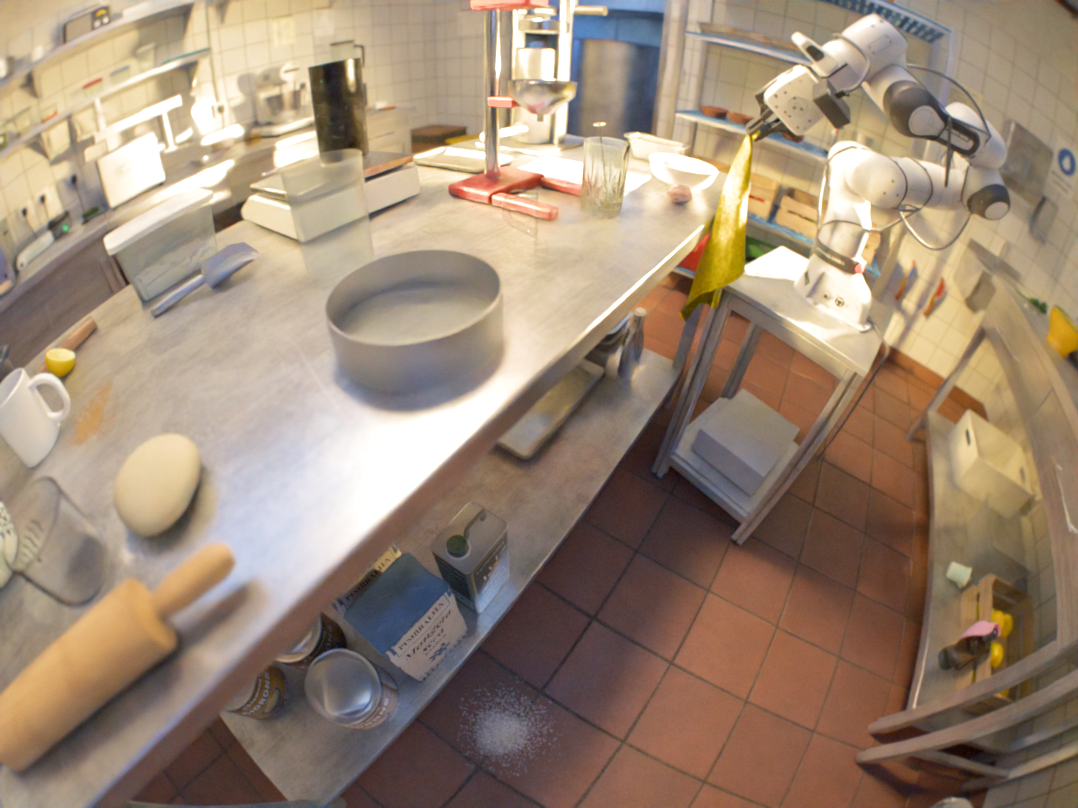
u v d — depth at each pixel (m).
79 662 0.126
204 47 1.265
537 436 1.245
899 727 0.627
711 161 1.960
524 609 1.084
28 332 0.846
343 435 0.342
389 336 0.419
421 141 2.606
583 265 0.562
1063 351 0.574
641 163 1.022
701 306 1.297
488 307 0.481
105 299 1.150
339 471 0.316
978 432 1.166
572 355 0.451
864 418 1.633
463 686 0.924
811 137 1.609
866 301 0.770
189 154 1.560
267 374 0.393
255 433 0.338
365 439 0.341
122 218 1.040
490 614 0.887
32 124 0.660
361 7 1.838
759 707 0.856
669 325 2.045
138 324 0.468
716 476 1.232
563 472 1.174
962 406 1.756
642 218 0.708
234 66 1.483
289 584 0.246
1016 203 0.989
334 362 0.408
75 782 0.080
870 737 0.713
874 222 1.641
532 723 0.862
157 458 0.257
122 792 0.107
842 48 0.398
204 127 1.559
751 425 1.247
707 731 0.826
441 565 0.761
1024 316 0.719
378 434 0.345
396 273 0.478
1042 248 0.968
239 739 0.592
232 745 0.696
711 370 1.816
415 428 0.351
